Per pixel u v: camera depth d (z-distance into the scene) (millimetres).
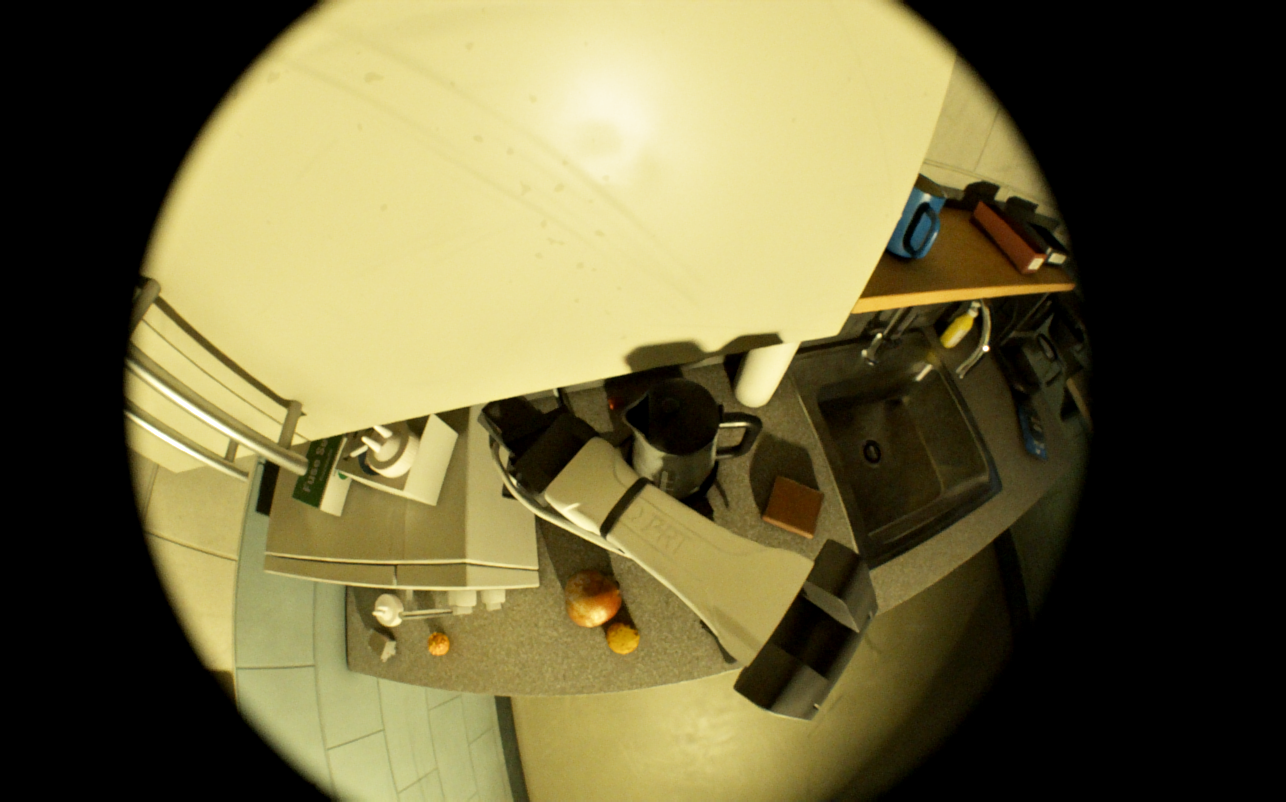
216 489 309
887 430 750
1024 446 469
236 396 139
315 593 464
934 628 886
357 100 54
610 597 478
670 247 122
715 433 424
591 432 259
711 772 797
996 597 821
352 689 434
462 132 73
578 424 270
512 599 531
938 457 652
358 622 509
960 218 350
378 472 323
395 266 106
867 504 665
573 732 966
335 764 270
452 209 93
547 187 94
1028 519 757
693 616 483
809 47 55
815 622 154
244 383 131
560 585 538
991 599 830
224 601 253
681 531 179
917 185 257
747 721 904
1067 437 561
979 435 523
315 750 254
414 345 144
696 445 417
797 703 108
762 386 596
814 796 613
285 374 136
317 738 277
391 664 462
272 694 250
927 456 686
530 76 63
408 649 481
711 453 463
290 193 67
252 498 385
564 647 478
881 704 782
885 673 858
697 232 117
